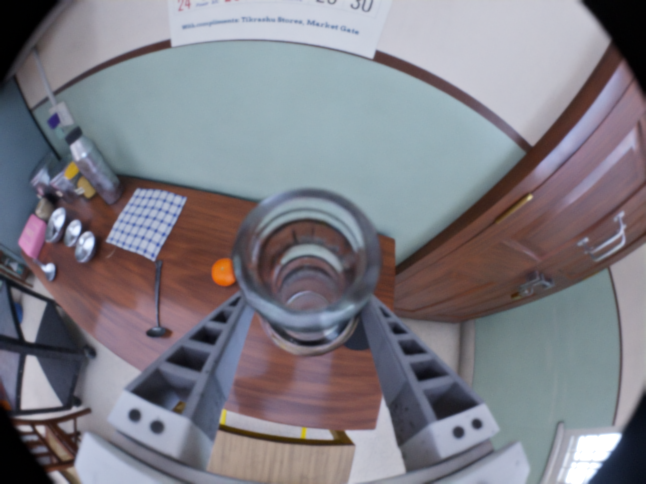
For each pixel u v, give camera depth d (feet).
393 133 0.885
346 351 1.159
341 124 0.905
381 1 0.350
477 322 3.779
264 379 0.998
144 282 1.075
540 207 0.794
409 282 2.227
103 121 0.835
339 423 0.932
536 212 0.840
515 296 1.814
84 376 1.869
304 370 1.066
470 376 3.270
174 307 1.065
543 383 1.479
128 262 1.096
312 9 0.420
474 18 0.277
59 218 0.951
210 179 1.432
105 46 0.326
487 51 0.372
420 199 1.243
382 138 0.927
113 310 0.916
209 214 1.405
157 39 0.442
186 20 0.397
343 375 1.086
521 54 0.292
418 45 0.477
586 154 0.353
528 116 0.506
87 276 0.932
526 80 0.373
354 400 1.017
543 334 1.930
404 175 1.106
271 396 0.957
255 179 1.373
